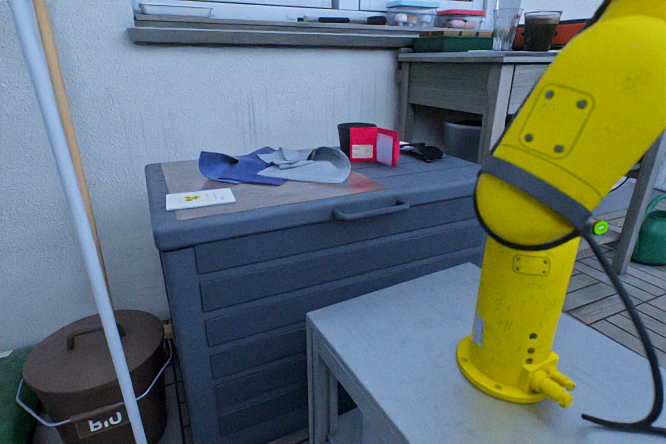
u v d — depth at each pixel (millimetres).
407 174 891
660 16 320
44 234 1055
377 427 499
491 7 1546
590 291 1445
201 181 833
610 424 397
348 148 1020
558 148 319
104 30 963
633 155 303
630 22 285
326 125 1296
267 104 1190
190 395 742
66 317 1149
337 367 578
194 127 1124
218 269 675
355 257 794
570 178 322
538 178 330
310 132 1280
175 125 1101
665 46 274
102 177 1067
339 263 782
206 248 653
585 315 1310
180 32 996
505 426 451
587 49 296
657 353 1144
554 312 457
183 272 653
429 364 541
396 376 520
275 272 726
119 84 1013
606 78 290
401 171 915
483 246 956
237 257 683
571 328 615
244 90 1149
